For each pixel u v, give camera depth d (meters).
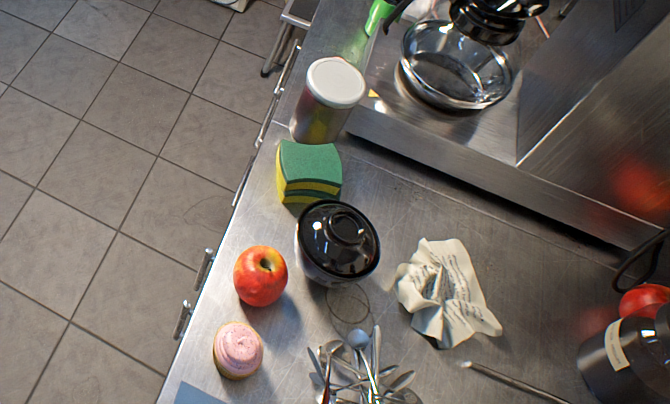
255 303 0.735
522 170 0.825
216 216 1.855
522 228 0.857
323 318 0.761
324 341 0.743
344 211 0.734
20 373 1.547
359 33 1.085
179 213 1.855
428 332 0.745
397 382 0.711
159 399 0.693
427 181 0.897
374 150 0.927
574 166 0.781
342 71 0.855
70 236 1.788
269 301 0.730
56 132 2.016
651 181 0.743
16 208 1.835
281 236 0.828
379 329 0.735
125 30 2.330
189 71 2.218
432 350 0.744
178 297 1.692
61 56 2.227
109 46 2.272
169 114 2.089
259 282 0.718
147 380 1.553
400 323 0.763
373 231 0.757
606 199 0.791
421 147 0.881
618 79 0.679
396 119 0.869
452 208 0.871
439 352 0.743
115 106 2.097
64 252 1.756
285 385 0.709
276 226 0.837
